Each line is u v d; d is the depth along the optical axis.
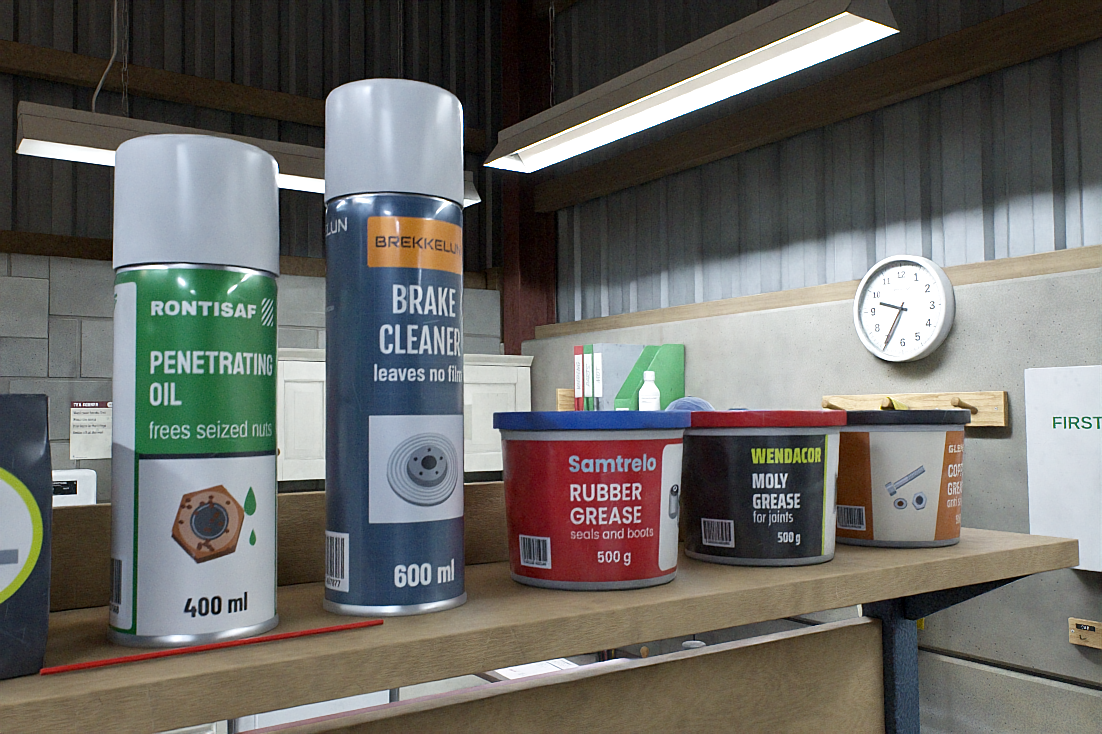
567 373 4.129
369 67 4.512
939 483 0.618
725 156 3.640
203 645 0.360
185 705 0.330
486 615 0.422
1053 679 2.416
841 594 0.521
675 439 0.497
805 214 3.332
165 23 3.983
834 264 3.253
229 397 0.382
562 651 0.418
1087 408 2.197
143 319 0.377
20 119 2.885
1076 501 2.214
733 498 0.550
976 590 0.701
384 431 0.425
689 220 3.813
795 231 3.367
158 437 0.374
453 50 4.750
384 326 0.427
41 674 0.329
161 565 0.371
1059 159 2.634
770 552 0.545
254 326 0.392
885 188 3.076
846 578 0.524
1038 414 2.288
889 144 3.059
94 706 0.315
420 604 0.425
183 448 0.374
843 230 3.198
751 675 0.670
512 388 4.260
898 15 3.043
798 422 0.541
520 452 0.490
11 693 0.312
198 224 0.379
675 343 3.566
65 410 3.529
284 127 4.267
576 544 0.475
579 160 4.466
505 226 4.567
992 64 2.713
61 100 3.753
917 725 0.753
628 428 0.471
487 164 3.365
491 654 0.398
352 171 0.433
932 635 2.678
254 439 0.391
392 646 0.374
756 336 3.234
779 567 0.545
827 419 0.550
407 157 0.432
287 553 0.502
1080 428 2.209
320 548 0.512
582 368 3.582
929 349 2.665
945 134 2.899
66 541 0.445
